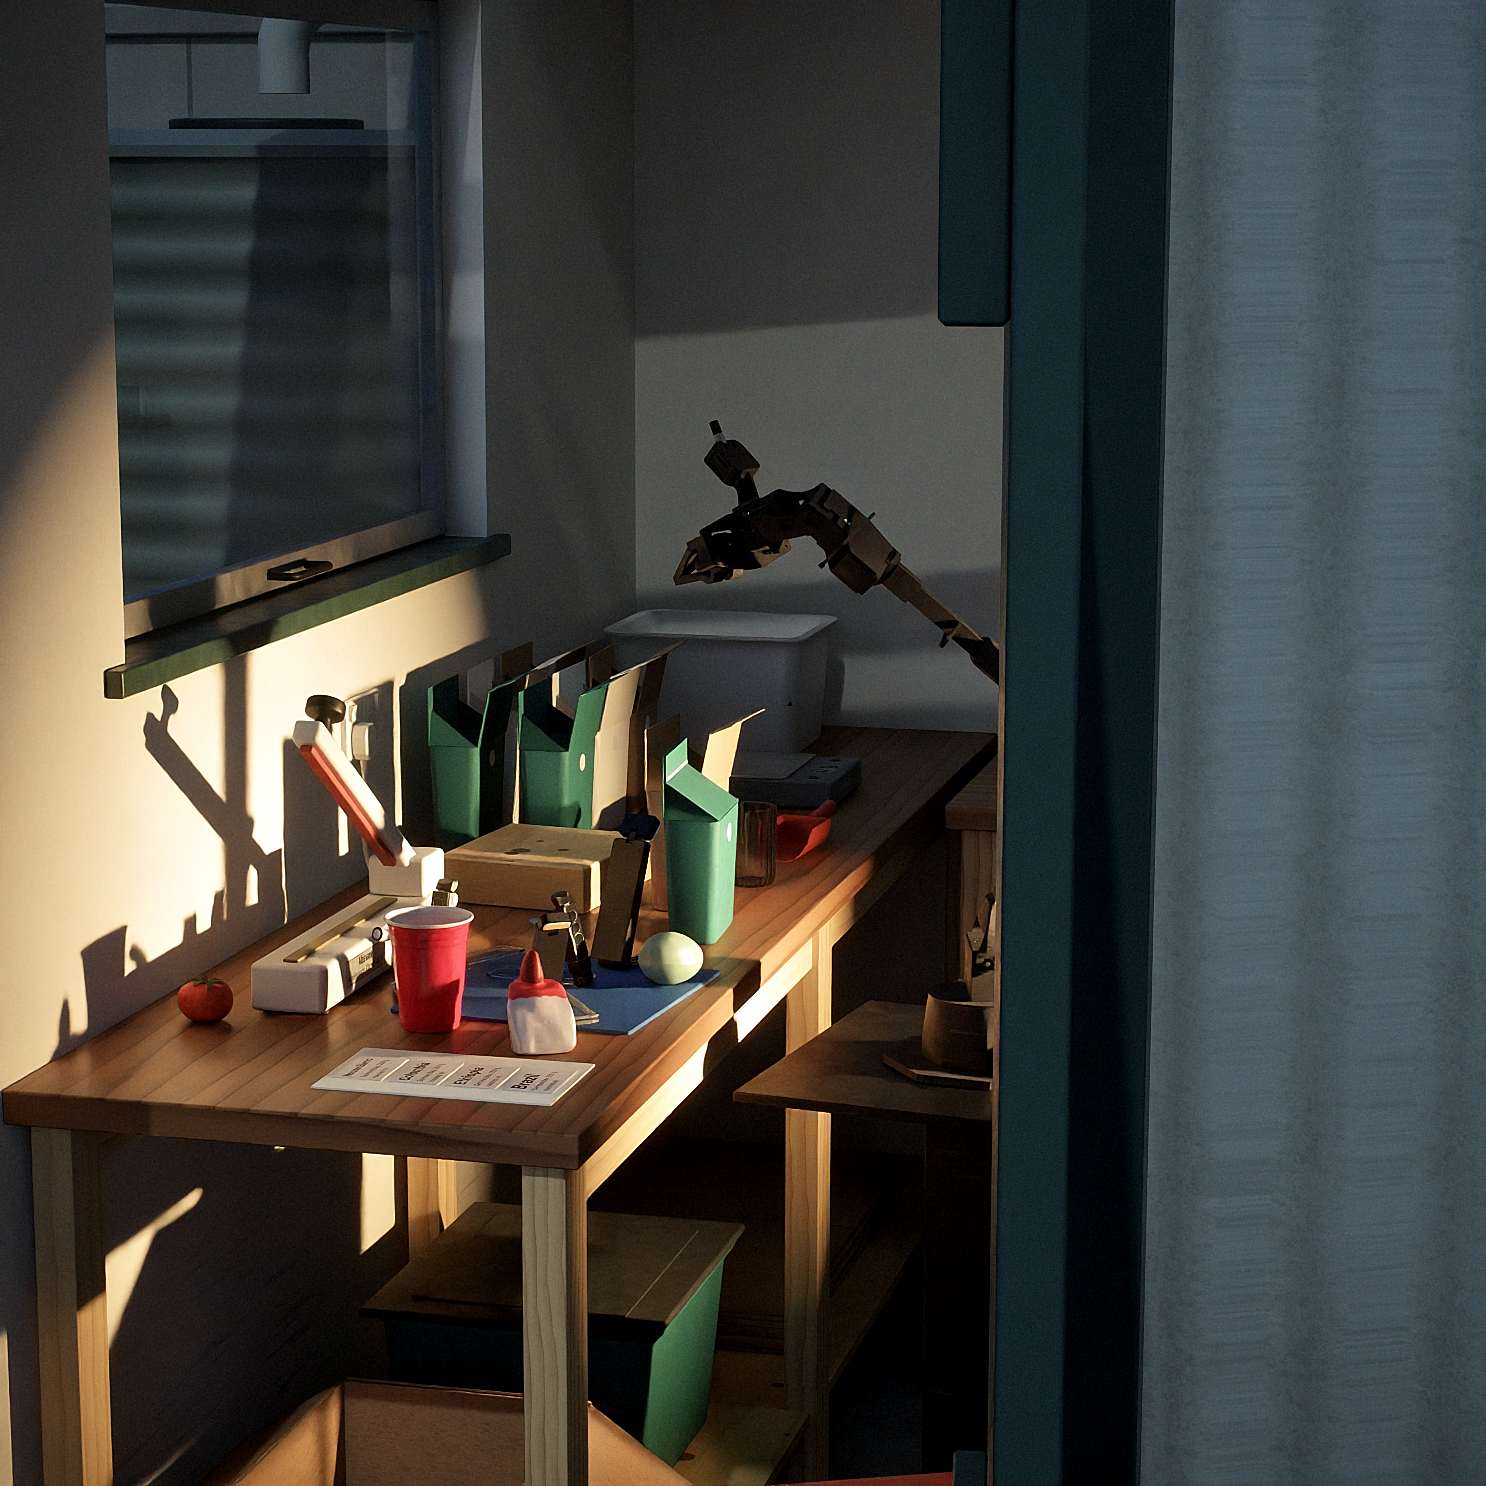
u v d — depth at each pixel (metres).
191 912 3.759
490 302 4.672
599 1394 3.969
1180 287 1.793
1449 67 1.741
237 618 3.900
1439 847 1.811
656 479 5.408
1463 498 1.775
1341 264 1.765
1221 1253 1.868
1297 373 1.787
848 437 5.317
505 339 4.743
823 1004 4.278
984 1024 3.694
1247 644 1.809
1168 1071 1.867
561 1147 3.181
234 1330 3.937
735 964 3.833
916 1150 5.493
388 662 4.340
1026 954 0.878
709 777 4.082
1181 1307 1.882
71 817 3.450
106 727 3.521
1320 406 1.786
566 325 5.019
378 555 4.455
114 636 3.530
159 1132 3.285
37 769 3.369
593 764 4.448
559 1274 3.226
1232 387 1.783
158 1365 3.727
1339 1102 1.835
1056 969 0.878
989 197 0.868
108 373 3.487
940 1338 3.788
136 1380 3.671
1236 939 1.837
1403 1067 1.835
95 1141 3.388
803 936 4.060
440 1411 3.836
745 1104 5.554
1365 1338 1.858
